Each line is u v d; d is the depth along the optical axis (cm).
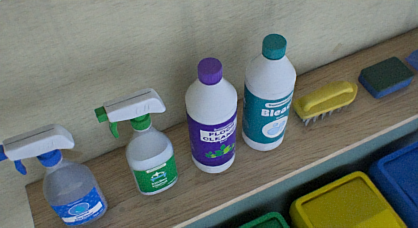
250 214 146.9
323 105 83.5
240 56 79.5
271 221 138.3
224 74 81.5
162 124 84.7
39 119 68.7
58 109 68.9
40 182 79.9
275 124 74.7
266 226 137.2
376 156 160.8
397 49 96.6
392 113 86.1
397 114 85.9
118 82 70.4
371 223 134.0
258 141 79.2
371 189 142.2
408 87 89.9
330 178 156.1
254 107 71.8
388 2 87.8
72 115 71.4
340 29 87.4
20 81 61.4
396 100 88.0
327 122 85.4
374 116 85.8
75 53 62.0
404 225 134.1
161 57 70.5
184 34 68.9
